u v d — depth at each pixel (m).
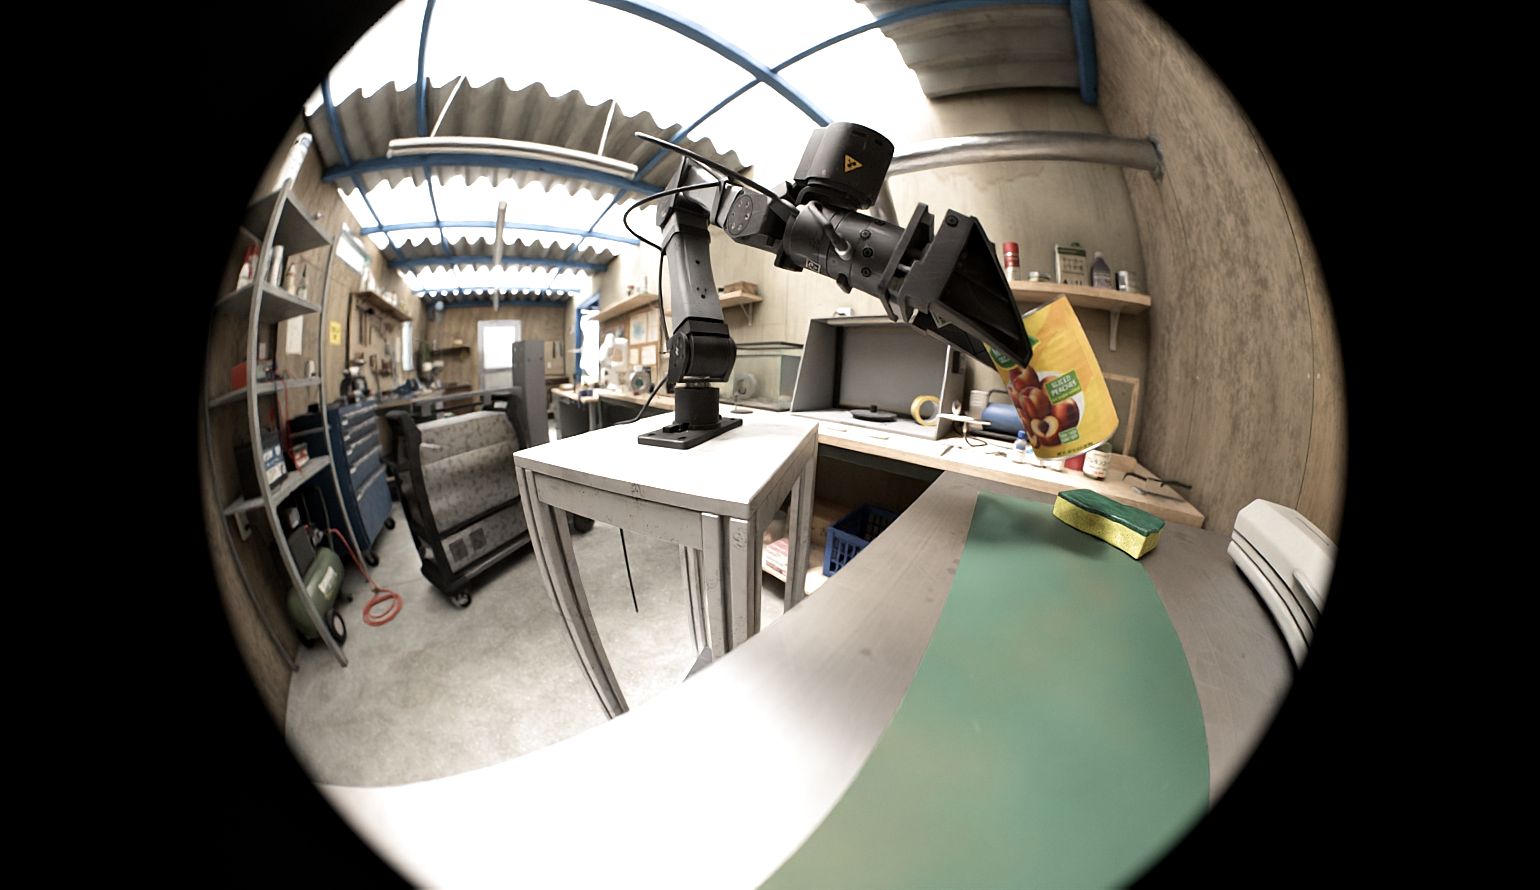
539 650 0.812
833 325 1.286
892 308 0.212
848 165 0.180
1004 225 0.862
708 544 0.243
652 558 1.521
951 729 0.075
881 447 0.758
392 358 1.846
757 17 0.508
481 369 4.314
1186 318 0.320
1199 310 0.255
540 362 1.398
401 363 2.183
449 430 0.895
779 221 0.244
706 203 0.320
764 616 1.175
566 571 0.352
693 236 0.403
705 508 0.236
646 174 1.625
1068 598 0.130
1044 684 0.081
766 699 0.099
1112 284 0.634
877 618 0.144
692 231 0.399
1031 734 0.061
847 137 0.169
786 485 0.361
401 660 0.458
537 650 0.809
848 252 0.199
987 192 0.863
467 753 0.322
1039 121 0.579
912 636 0.130
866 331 1.235
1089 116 0.404
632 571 1.391
